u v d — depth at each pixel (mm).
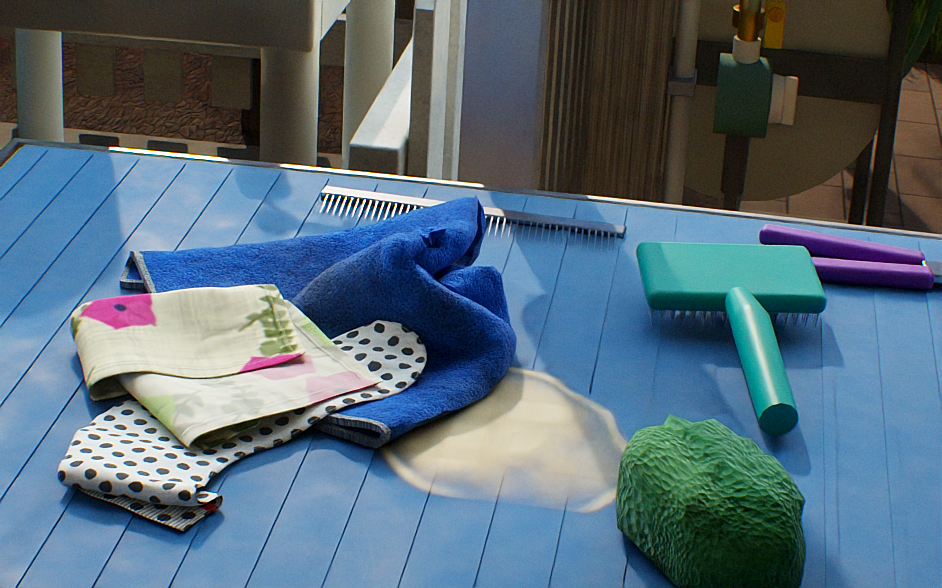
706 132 2790
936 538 905
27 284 1100
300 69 1451
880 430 998
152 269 1098
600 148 2400
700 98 2772
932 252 1210
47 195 1217
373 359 1008
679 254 1112
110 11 1450
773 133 2776
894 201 3476
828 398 1025
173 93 3583
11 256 1135
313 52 1454
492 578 859
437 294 1015
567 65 2639
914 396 1034
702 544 838
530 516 907
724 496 847
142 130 3599
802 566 851
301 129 1472
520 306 1109
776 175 2800
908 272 1154
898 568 879
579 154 3067
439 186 1264
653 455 876
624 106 2374
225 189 1242
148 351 1001
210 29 1445
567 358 1054
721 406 1014
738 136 2335
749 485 853
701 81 2728
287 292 1093
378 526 893
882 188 2748
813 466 962
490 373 1009
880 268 1156
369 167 1429
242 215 1206
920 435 995
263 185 1248
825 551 889
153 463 914
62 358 1023
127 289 1103
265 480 924
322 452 950
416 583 852
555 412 995
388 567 863
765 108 2282
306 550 871
